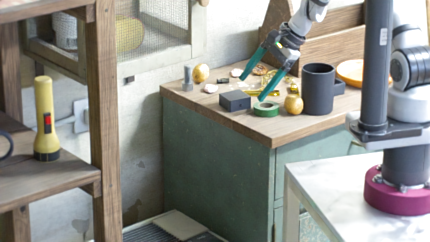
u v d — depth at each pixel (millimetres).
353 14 3246
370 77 2220
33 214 2817
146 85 2928
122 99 2890
